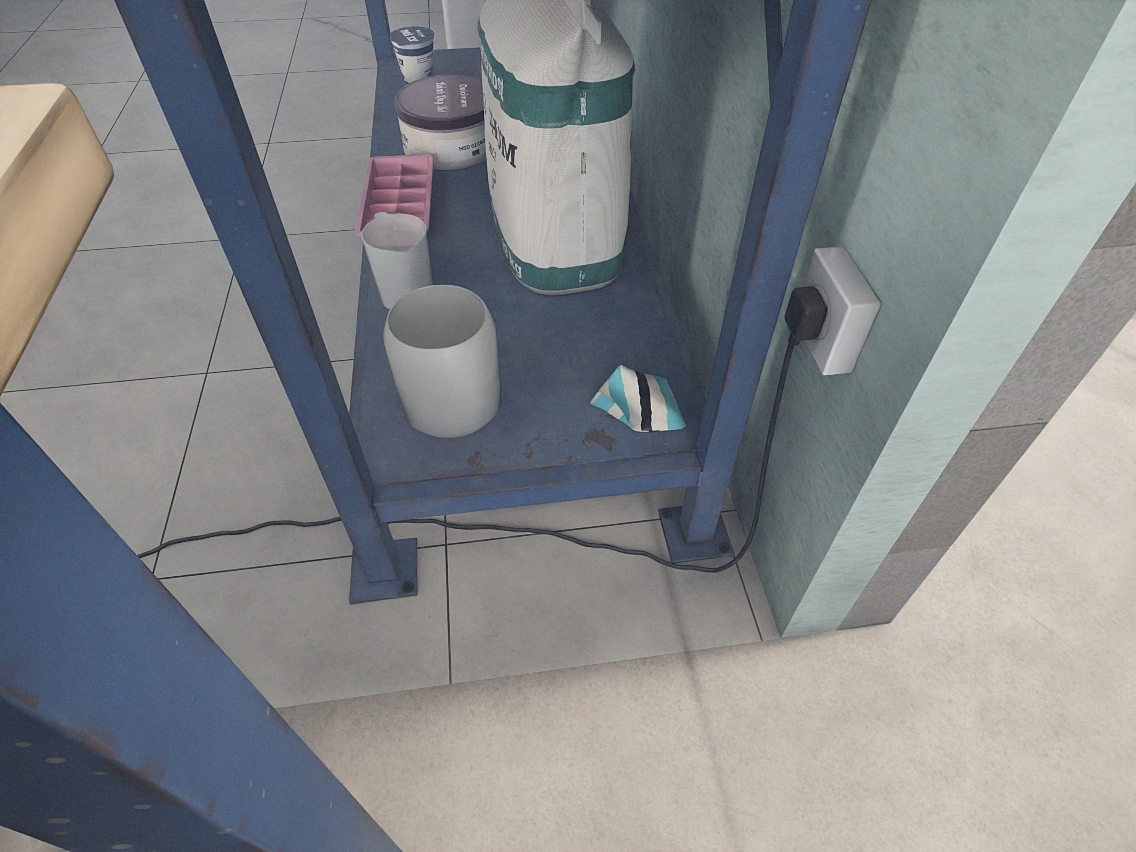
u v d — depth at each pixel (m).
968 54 0.466
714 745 0.833
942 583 0.972
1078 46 0.382
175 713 0.205
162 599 0.204
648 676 0.886
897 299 0.577
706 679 0.884
